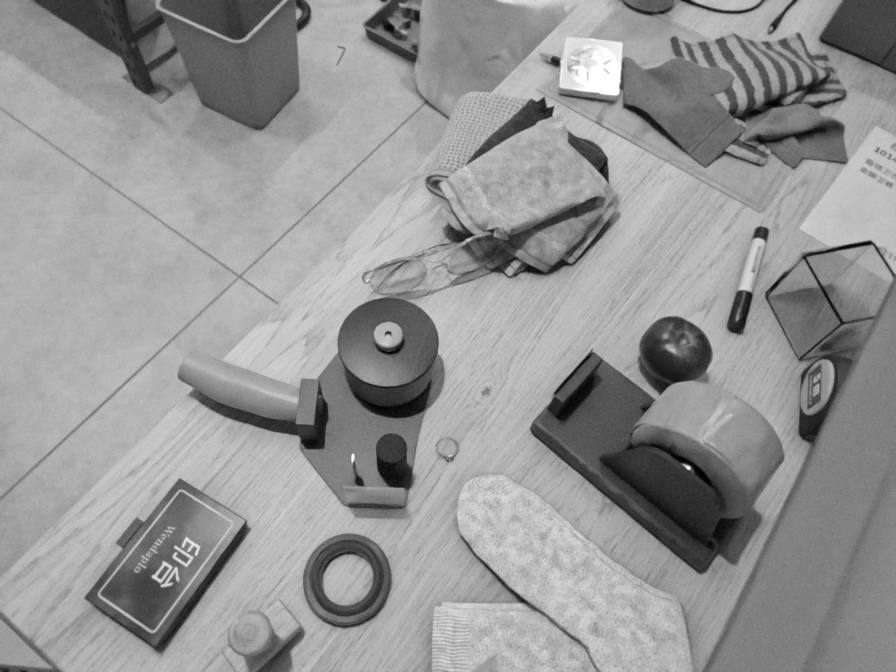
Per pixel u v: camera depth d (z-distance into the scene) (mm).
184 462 600
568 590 549
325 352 658
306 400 587
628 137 811
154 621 525
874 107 860
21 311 1548
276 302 1597
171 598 533
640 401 632
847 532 191
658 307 704
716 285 721
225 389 590
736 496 507
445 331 676
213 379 592
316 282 694
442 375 654
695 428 502
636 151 803
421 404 637
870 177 805
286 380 642
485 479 592
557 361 668
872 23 862
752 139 804
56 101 1843
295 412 589
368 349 602
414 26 2062
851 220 773
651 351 631
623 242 740
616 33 895
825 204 781
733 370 675
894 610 146
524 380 657
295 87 1887
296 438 616
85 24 1985
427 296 694
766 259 741
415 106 1916
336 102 1904
